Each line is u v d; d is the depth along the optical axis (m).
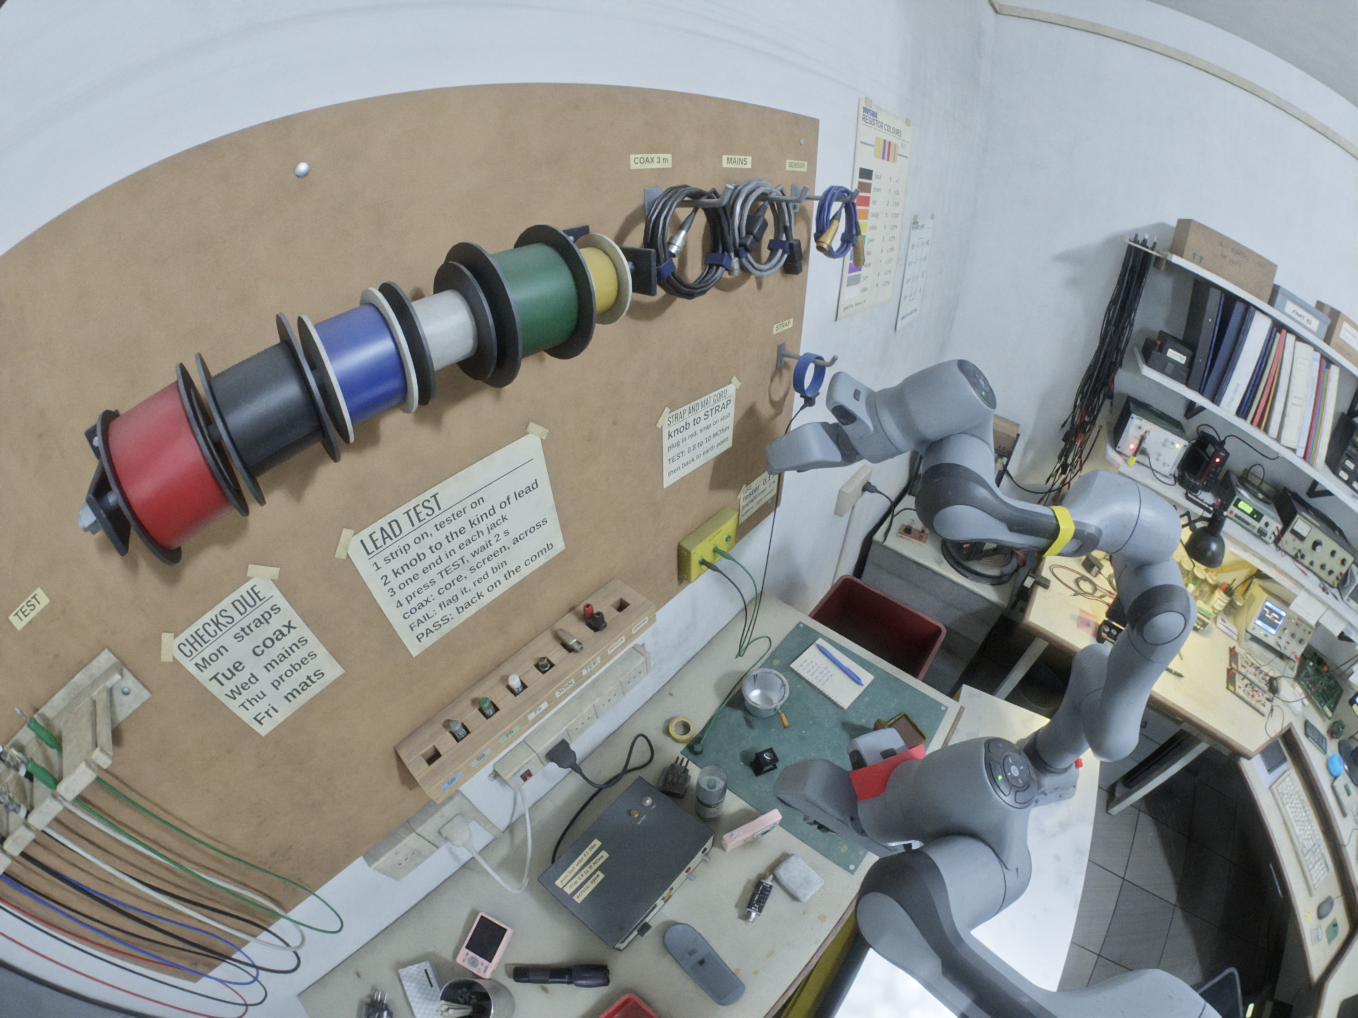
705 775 0.849
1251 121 0.483
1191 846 1.192
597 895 0.598
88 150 0.081
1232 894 0.948
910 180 0.874
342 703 0.397
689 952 0.597
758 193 0.465
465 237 0.313
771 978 0.579
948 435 0.560
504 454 0.440
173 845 0.259
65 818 0.155
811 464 0.671
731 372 0.665
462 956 0.568
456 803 0.579
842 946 1.079
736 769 0.855
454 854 0.673
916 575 1.733
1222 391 0.863
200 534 0.244
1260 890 0.887
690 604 0.927
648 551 0.704
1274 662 0.995
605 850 0.650
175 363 0.191
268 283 0.220
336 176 0.218
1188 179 0.783
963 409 0.513
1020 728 1.064
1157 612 0.498
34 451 0.122
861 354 1.053
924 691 0.964
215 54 0.112
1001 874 0.319
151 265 0.151
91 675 0.183
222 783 0.302
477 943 0.586
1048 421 1.596
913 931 0.286
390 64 0.205
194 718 0.270
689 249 0.495
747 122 0.454
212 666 0.276
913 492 1.965
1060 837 0.836
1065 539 0.504
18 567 0.124
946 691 1.901
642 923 0.617
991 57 0.959
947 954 0.260
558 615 0.608
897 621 1.253
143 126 0.104
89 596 0.178
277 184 0.191
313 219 0.222
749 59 0.420
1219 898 0.966
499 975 0.566
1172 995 0.147
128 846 0.213
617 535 0.632
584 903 0.588
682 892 0.691
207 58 0.109
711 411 0.668
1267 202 0.603
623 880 0.616
